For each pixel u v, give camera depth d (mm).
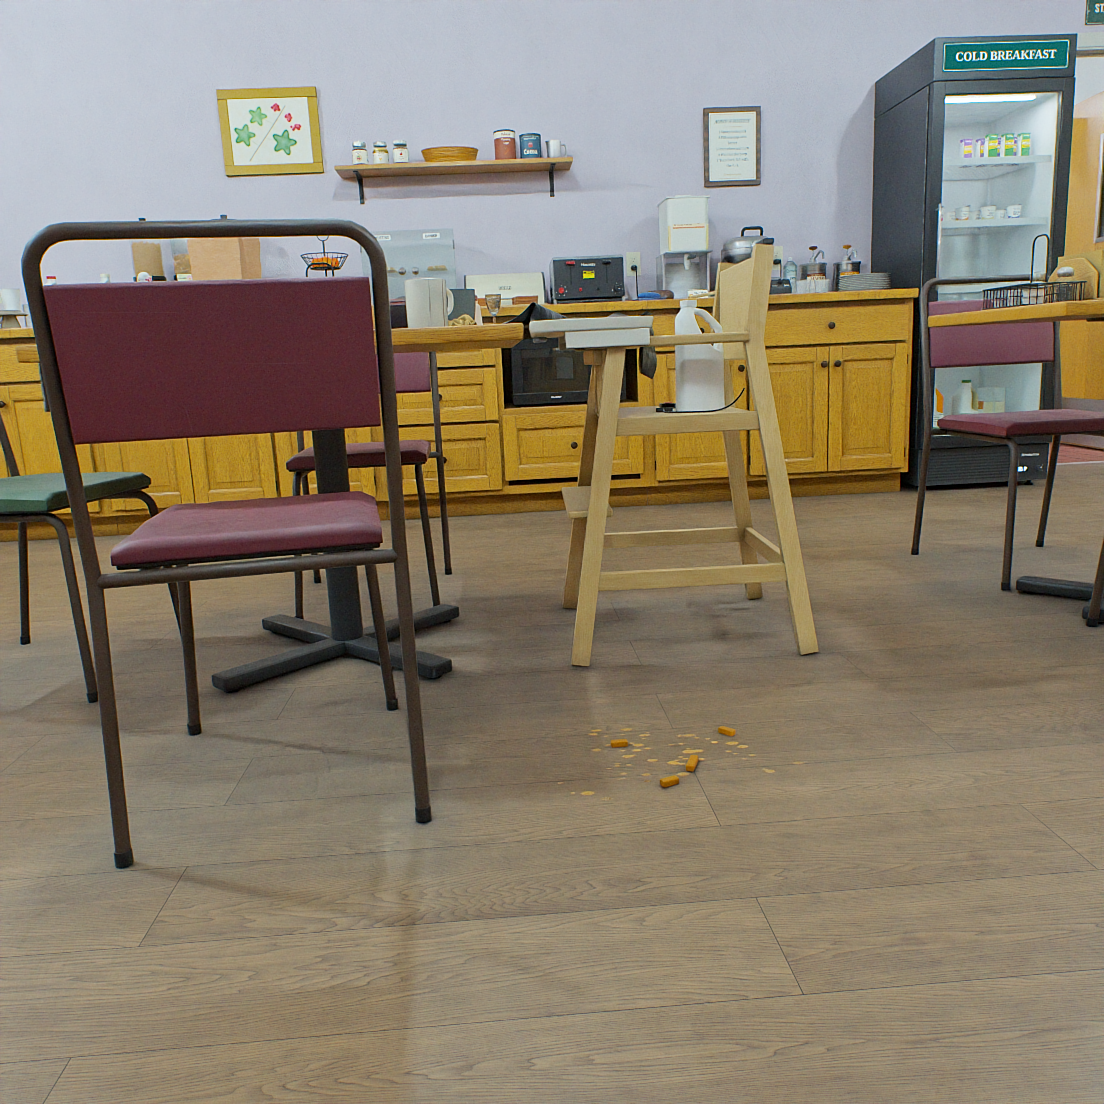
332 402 1253
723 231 4506
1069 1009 934
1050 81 3851
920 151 3975
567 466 4044
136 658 2260
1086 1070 855
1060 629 2144
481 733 1701
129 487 2170
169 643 2374
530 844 1302
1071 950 1023
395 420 1287
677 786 1456
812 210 4513
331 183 4347
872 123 4449
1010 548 2484
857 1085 851
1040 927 1066
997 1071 859
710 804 1393
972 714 1681
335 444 2099
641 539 2470
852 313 3990
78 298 1139
